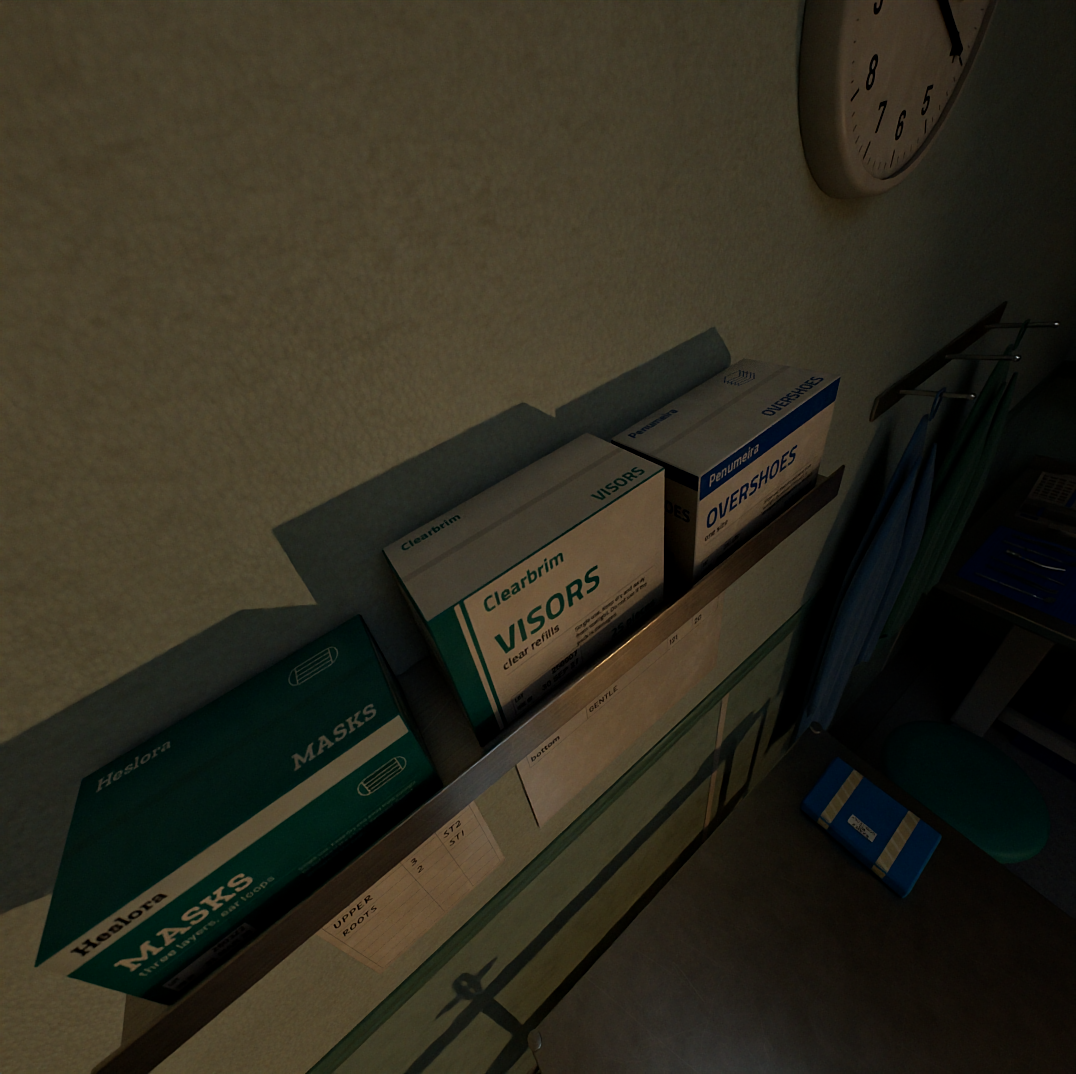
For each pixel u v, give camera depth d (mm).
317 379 270
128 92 187
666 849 1161
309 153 227
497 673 307
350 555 329
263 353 250
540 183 296
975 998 703
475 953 749
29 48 170
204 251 220
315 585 323
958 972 727
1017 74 575
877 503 971
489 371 331
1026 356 1166
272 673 307
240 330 240
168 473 248
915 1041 685
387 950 578
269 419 265
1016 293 920
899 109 423
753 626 854
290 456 279
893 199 534
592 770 703
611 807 824
